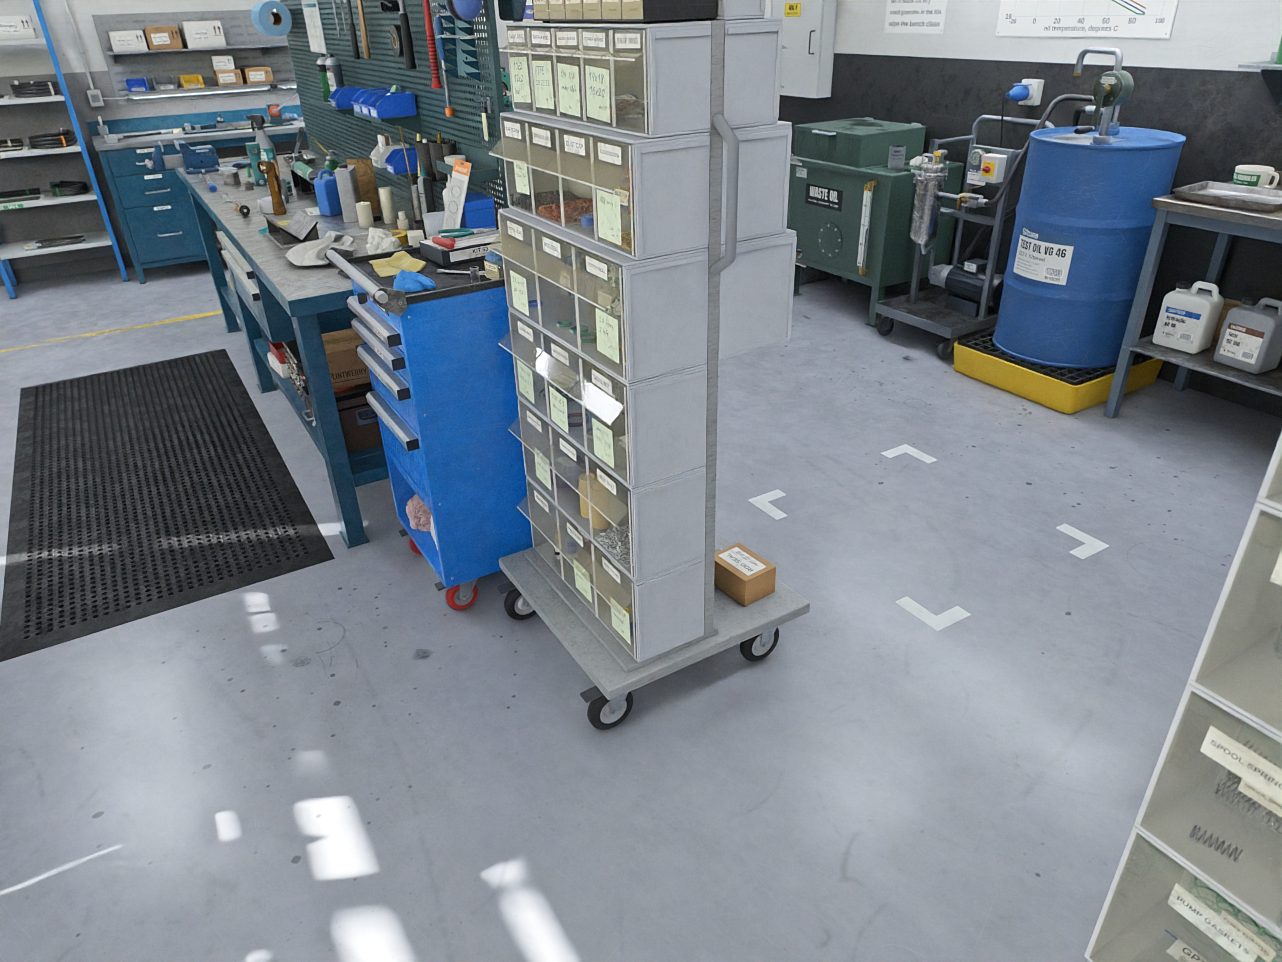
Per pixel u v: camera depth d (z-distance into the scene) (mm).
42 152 5449
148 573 2822
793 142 5635
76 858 1885
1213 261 3584
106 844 1914
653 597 2013
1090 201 3418
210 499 3239
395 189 3703
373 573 2800
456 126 2891
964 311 4450
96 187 5667
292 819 1959
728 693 2271
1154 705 2188
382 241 2652
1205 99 3507
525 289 2033
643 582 1975
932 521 2974
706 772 2042
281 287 2518
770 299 1823
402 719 2223
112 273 6163
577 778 2038
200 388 4200
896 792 1975
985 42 4272
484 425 2335
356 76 3742
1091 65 3860
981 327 4255
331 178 3312
